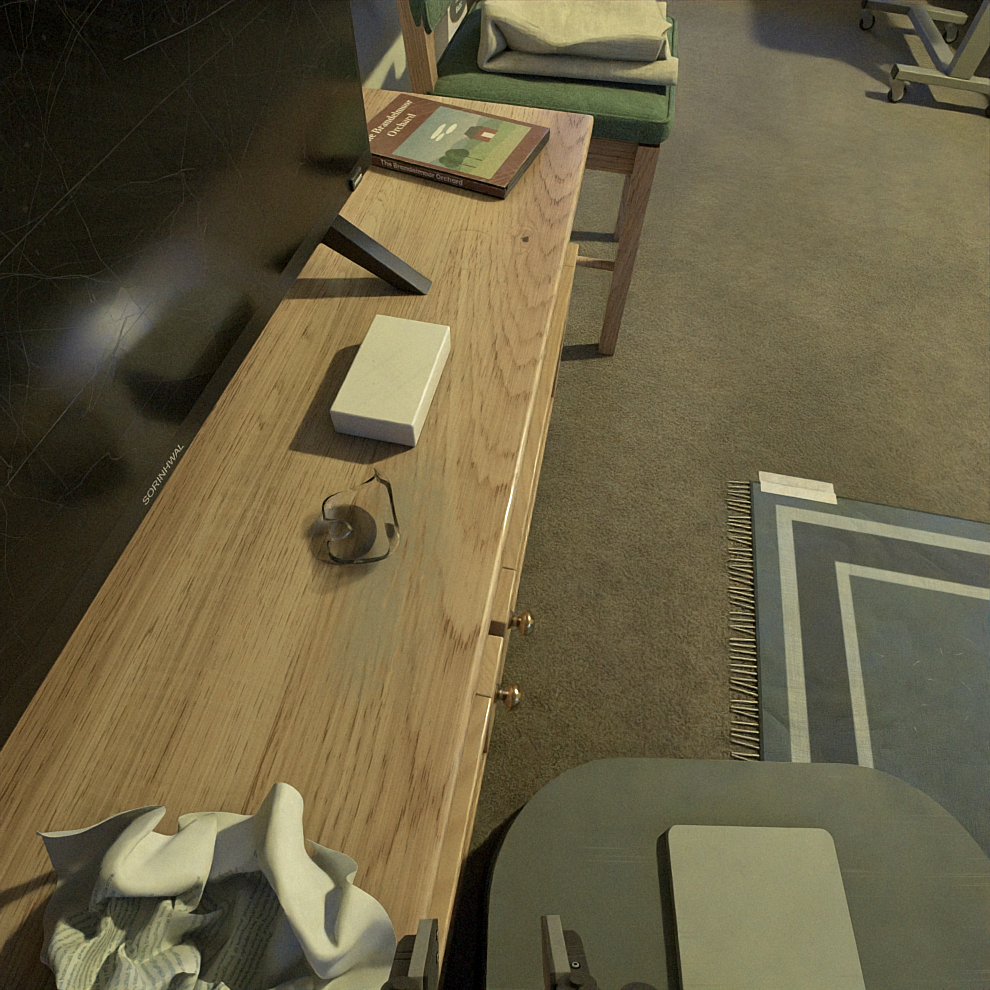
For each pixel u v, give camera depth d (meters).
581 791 0.559
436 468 0.433
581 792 0.558
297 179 0.426
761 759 0.859
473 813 0.700
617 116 0.900
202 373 0.366
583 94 0.915
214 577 0.382
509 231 0.588
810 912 0.503
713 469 1.139
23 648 0.274
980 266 1.516
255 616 0.369
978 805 0.832
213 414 0.454
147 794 0.315
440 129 0.664
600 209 1.586
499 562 0.397
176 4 0.281
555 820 0.545
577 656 0.938
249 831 0.298
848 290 1.442
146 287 0.304
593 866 0.526
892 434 1.201
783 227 1.573
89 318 0.273
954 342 1.356
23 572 0.266
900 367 1.305
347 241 0.503
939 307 1.421
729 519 1.077
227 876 0.280
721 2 2.428
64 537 0.285
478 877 0.776
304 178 0.435
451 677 0.353
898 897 0.519
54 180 0.240
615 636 0.957
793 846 0.530
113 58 0.254
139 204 0.287
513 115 0.714
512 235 0.584
